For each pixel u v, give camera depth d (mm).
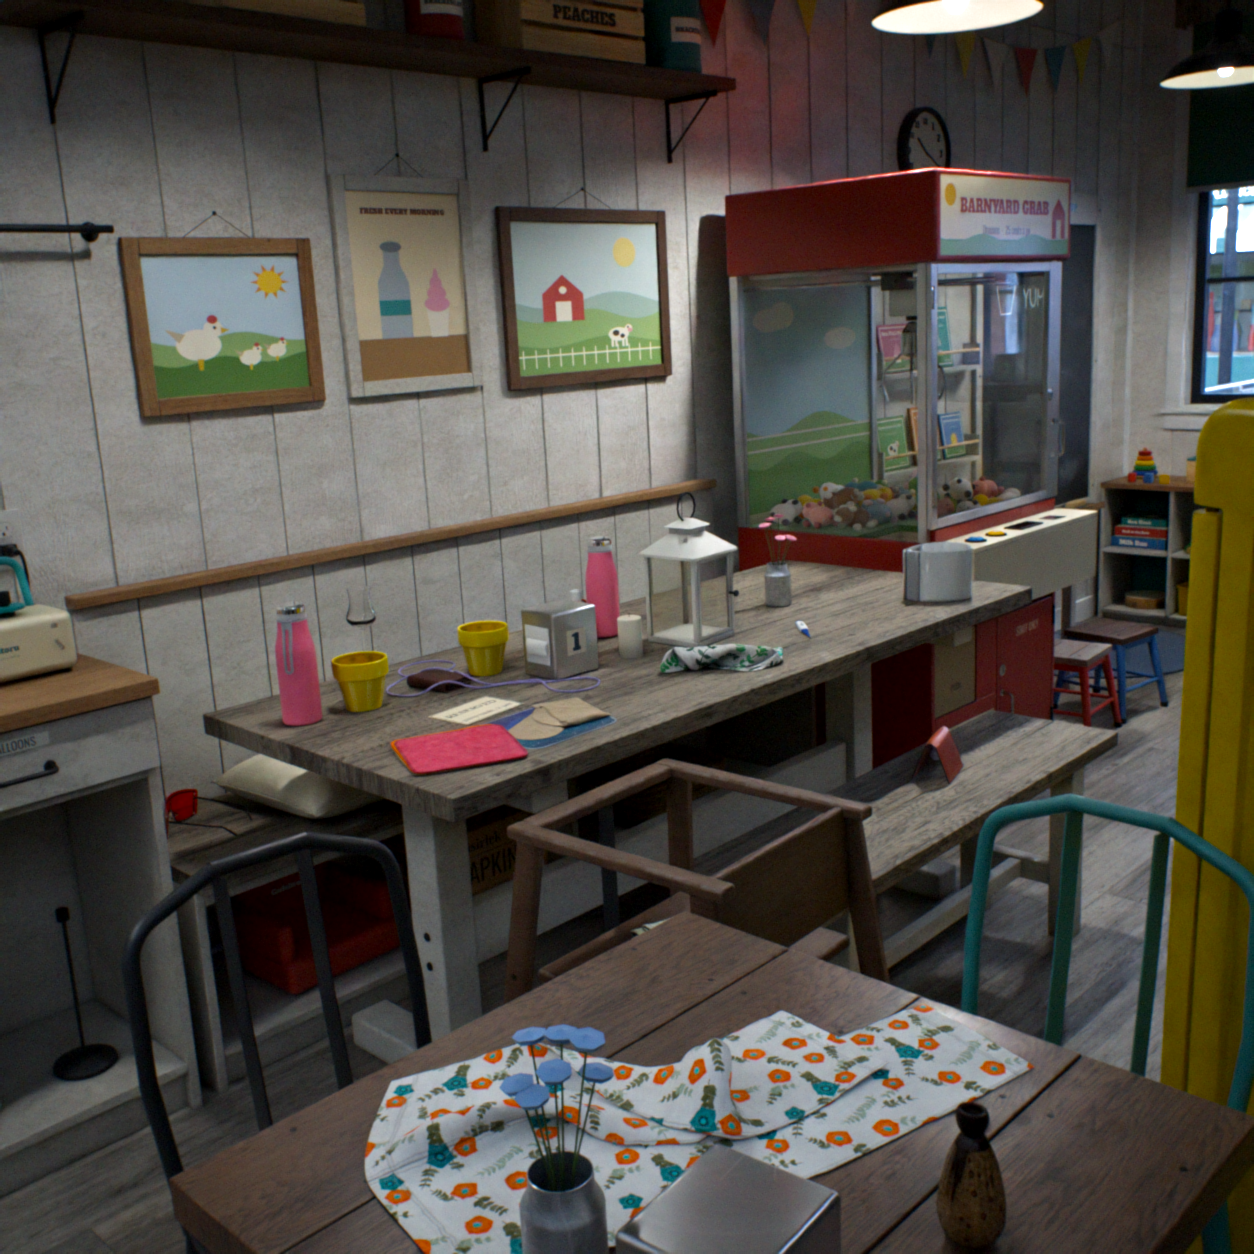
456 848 2457
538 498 3580
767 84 4052
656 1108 1172
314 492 3079
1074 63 5392
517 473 3516
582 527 3641
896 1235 1013
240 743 2436
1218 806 1686
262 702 2578
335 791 2704
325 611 3079
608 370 3683
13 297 2551
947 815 2615
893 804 2688
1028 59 5109
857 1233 1017
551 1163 958
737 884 1785
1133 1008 2742
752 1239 818
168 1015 2553
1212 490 1627
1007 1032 1284
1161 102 5748
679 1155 1119
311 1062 2701
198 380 2831
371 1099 1229
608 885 2105
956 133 4831
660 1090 1189
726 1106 1137
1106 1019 2706
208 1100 2585
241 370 2900
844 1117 1159
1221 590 1635
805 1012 1340
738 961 1453
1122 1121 1138
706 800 3029
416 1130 1136
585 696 2505
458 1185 1095
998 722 3172
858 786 2799
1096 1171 1075
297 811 2709
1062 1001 1664
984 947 3032
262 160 2888
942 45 4701
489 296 3379
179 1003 2508
